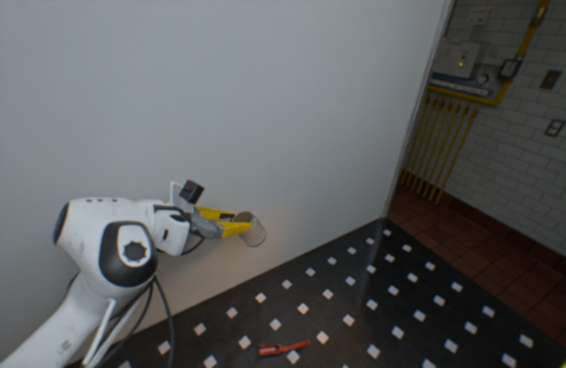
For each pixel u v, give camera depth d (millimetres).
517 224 1998
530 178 1851
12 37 375
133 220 440
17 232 500
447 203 2458
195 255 763
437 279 956
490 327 811
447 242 2107
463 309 860
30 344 345
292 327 809
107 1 407
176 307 831
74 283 415
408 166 2730
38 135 445
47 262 557
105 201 427
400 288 925
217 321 824
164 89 508
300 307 864
